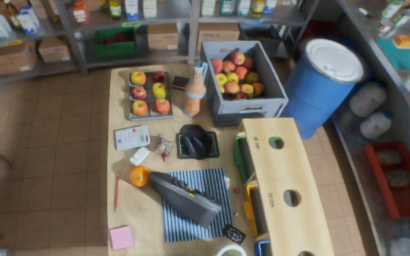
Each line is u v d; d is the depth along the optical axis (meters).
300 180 0.815
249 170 0.994
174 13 1.916
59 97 2.245
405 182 1.612
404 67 1.248
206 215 0.845
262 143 0.869
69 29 1.834
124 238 0.890
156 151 1.002
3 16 1.834
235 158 0.968
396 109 1.848
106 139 2.057
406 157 1.736
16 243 1.714
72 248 1.714
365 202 1.655
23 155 2.003
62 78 2.345
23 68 2.196
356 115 1.955
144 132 1.050
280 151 0.858
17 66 2.160
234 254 0.836
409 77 1.183
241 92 1.092
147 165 1.012
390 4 1.381
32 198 1.854
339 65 1.443
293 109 1.811
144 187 0.976
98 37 2.283
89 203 1.844
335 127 2.140
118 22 1.866
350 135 1.868
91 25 1.859
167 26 2.185
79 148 2.025
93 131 2.089
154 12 1.844
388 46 1.323
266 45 2.273
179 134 1.065
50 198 1.856
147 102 1.120
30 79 2.357
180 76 1.203
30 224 1.774
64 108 2.191
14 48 2.043
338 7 2.184
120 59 2.272
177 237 0.901
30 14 1.746
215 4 1.989
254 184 0.941
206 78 1.121
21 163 1.973
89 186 1.896
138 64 2.403
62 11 1.672
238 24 2.303
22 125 2.125
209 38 2.171
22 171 1.944
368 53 2.048
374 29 1.394
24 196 1.860
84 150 2.017
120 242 0.884
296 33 2.384
